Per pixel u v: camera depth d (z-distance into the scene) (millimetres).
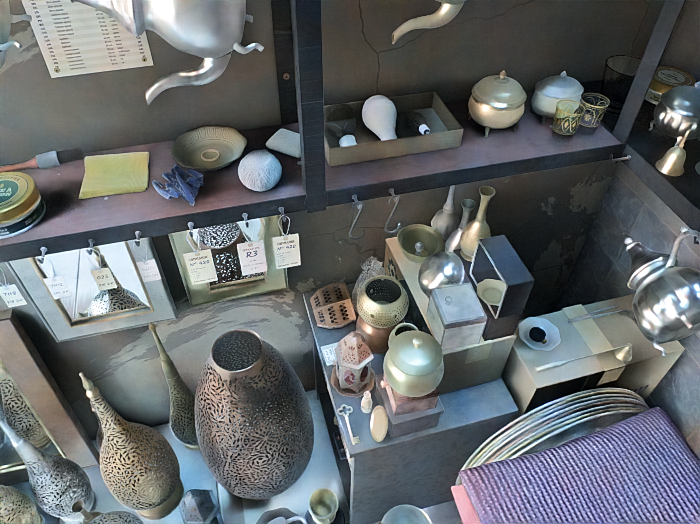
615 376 1104
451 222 1149
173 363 1262
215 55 563
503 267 919
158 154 900
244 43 853
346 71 934
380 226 1221
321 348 1179
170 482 1270
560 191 1301
